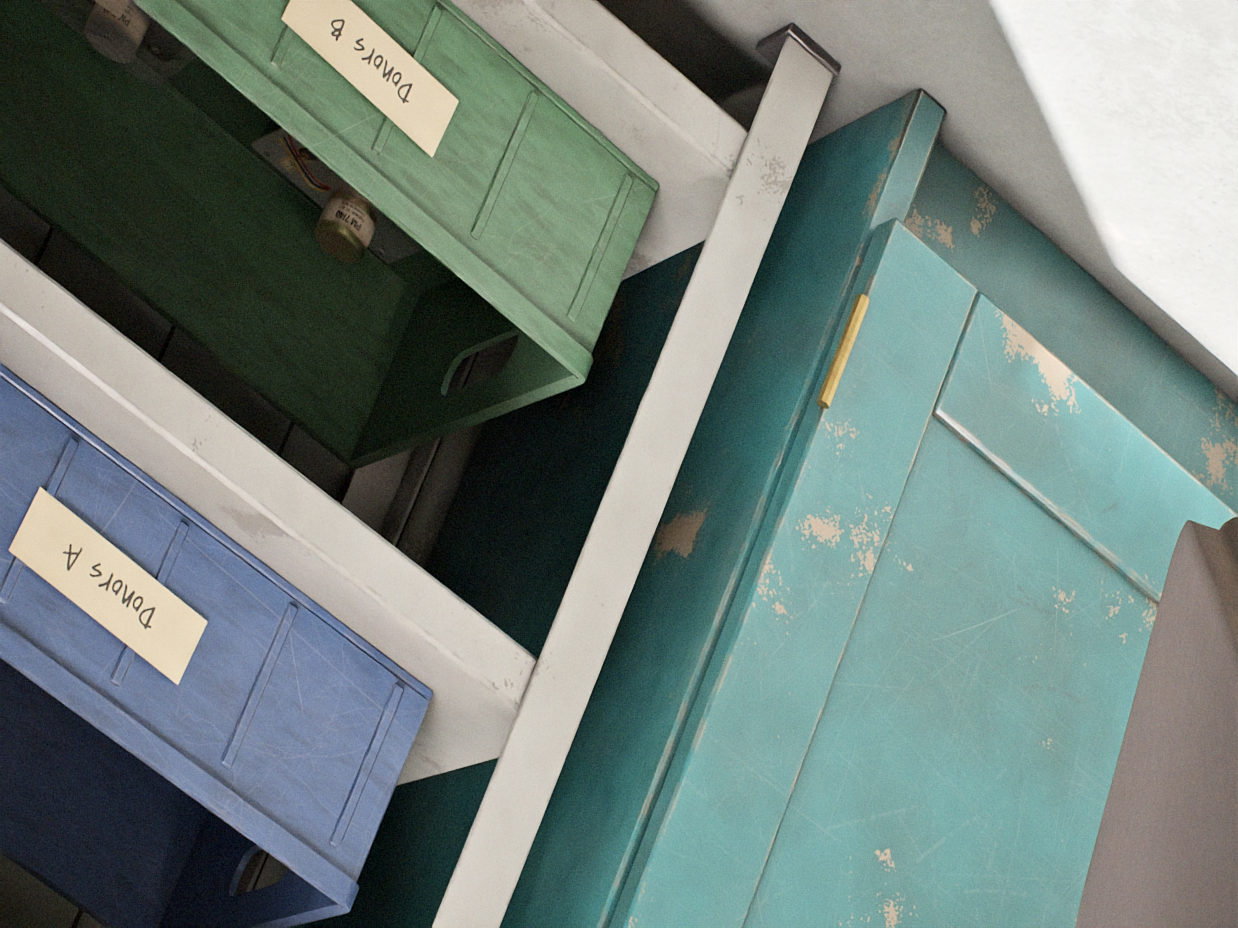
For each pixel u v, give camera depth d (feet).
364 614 6.647
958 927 6.829
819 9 7.065
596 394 7.804
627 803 6.673
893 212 7.041
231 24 6.760
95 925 7.813
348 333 7.907
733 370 7.225
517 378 7.291
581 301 7.061
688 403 6.918
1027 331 7.278
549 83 7.083
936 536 6.924
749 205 7.043
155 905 7.507
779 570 6.724
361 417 7.899
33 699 7.448
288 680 6.656
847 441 6.833
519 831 6.626
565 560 7.501
